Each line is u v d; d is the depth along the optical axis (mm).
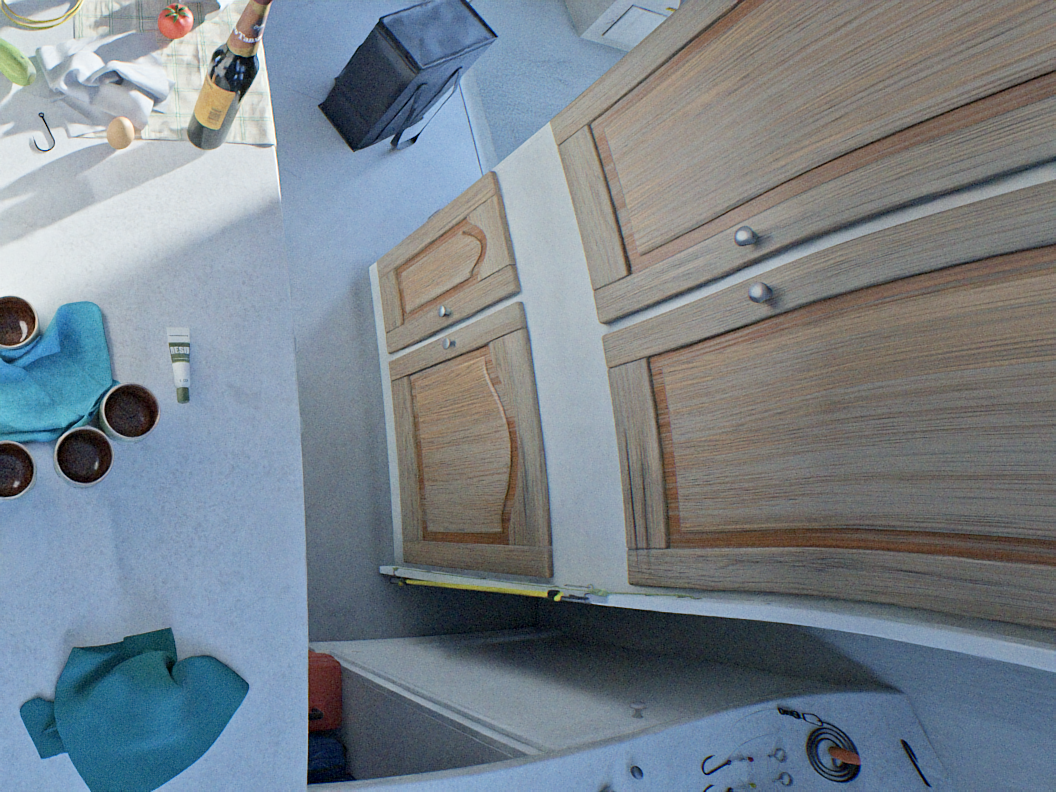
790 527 540
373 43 1544
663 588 759
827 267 498
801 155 519
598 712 797
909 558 434
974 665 622
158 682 629
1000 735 614
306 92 1903
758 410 597
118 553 732
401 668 1224
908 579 434
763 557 571
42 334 787
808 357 524
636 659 1103
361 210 1814
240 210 822
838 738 646
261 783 676
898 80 450
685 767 651
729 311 641
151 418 733
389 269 1624
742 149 593
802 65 511
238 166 836
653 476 786
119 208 823
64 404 763
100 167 836
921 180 435
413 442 1509
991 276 409
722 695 762
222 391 771
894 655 670
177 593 722
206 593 722
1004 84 411
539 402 1081
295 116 1883
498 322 1181
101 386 766
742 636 893
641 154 783
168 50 875
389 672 1199
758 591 573
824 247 510
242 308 793
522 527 1095
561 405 1021
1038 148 397
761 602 566
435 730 970
